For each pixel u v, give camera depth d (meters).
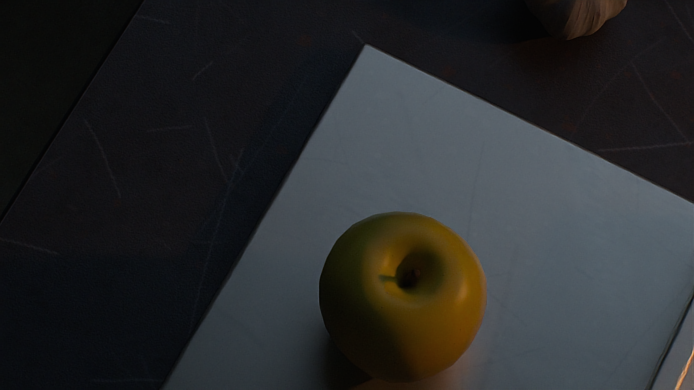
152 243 0.838
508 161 0.846
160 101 0.867
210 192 0.849
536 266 0.826
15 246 0.836
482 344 0.811
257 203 0.847
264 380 0.801
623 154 0.863
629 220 0.836
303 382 0.801
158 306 0.826
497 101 0.872
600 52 0.884
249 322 0.812
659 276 0.826
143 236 0.839
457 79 0.876
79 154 0.855
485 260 0.826
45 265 0.832
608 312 0.818
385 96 0.858
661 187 0.844
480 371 0.806
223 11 0.887
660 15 0.893
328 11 0.888
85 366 0.814
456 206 0.837
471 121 0.854
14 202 0.845
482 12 0.890
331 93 0.871
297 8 0.888
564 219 0.835
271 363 0.804
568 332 0.814
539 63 0.880
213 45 0.879
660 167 0.860
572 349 0.811
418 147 0.848
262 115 0.865
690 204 0.840
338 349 0.808
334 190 0.838
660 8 0.895
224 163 0.855
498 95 0.873
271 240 0.827
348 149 0.846
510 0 0.894
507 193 0.840
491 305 0.818
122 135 0.859
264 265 0.823
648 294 0.822
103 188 0.848
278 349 0.807
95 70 0.875
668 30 0.890
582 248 0.830
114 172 0.852
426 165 0.844
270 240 0.827
